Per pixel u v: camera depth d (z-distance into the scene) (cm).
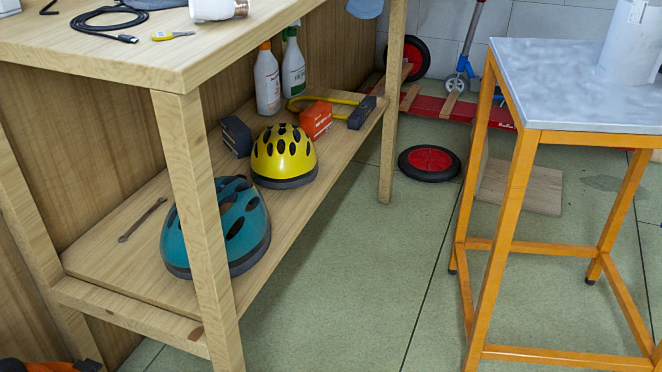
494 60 108.0
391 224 173.5
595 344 132.3
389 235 168.7
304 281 151.7
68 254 101.1
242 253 94.2
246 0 68.5
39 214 90.1
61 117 95.3
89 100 100.6
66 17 70.7
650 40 86.6
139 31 65.4
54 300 98.1
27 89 87.5
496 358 115.6
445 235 170.3
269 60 142.0
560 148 214.3
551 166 202.8
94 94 101.5
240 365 89.2
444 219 175.5
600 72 94.2
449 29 258.2
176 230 89.4
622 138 80.9
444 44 263.3
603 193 187.4
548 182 191.5
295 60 153.7
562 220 174.6
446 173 192.1
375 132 226.8
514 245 144.3
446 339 134.0
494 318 139.6
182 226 69.4
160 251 91.9
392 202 183.8
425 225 172.9
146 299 92.2
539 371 125.8
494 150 213.3
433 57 269.3
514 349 115.3
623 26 87.6
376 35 274.9
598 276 146.9
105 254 101.0
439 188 190.8
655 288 148.4
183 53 58.8
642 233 168.7
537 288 148.7
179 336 86.7
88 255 100.8
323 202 184.1
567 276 152.6
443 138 221.9
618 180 194.3
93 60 58.7
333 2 208.5
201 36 63.7
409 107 221.6
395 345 132.5
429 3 255.0
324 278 152.6
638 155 123.7
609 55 91.4
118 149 111.1
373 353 130.5
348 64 242.9
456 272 153.0
